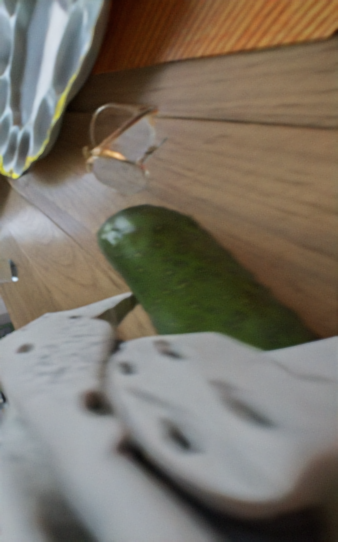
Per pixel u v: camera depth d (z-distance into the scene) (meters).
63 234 0.171
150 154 0.088
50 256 0.205
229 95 0.062
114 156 0.071
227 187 0.067
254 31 0.053
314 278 0.055
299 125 0.052
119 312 0.081
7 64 0.170
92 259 0.142
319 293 0.054
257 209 0.062
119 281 0.123
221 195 0.069
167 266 0.055
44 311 0.258
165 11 0.070
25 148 0.173
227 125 0.064
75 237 0.156
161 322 0.063
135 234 0.062
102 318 0.070
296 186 0.054
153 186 0.090
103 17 0.071
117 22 0.087
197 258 0.052
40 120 0.138
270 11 0.050
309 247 0.054
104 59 0.096
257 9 0.052
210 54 0.062
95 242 0.135
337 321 0.053
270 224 0.060
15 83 0.164
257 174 0.060
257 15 0.052
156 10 0.073
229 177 0.066
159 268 0.057
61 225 0.171
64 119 0.136
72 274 0.172
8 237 0.341
